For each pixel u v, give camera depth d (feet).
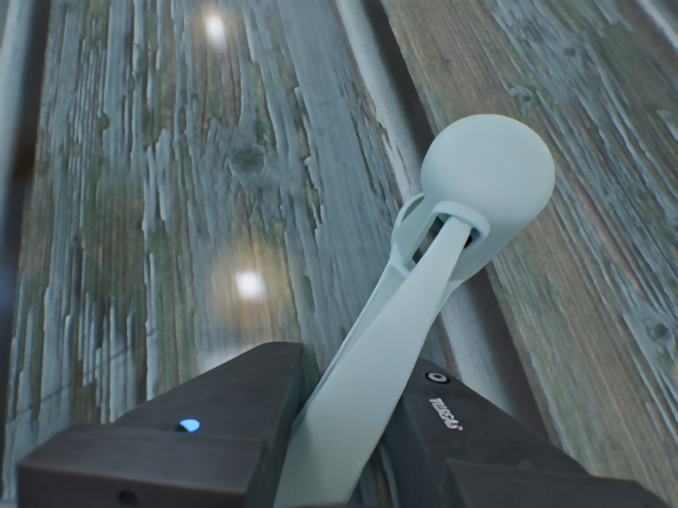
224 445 0.198
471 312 0.533
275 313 0.527
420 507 0.243
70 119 0.647
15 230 0.567
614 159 0.637
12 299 0.527
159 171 0.610
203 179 0.606
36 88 0.672
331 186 0.606
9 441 0.460
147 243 0.563
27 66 0.692
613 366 0.508
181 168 0.613
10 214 0.577
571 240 0.578
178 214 0.582
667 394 0.495
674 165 0.636
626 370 0.506
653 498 0.186
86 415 0.473
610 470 0.461
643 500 0.183
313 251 0.563
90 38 0.721
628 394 0.495
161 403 0.275
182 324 0.519
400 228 0.495
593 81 0.704
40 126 0.640
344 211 0.589
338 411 0.349
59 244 0.559
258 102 0.668
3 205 0.582
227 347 0.508
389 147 0.636
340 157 0.627
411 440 0.286
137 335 0.512
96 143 0.629
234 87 0.680
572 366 0.507
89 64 0.696
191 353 0.505
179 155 0.622
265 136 0.640
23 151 0.621
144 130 0.640
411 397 0.325
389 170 0.619
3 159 0.614
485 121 0.363
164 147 0.628
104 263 0.550
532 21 0.763
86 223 0.573
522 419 0.481
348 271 0.552
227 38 0.726
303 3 0.768
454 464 0.201
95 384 0.487
